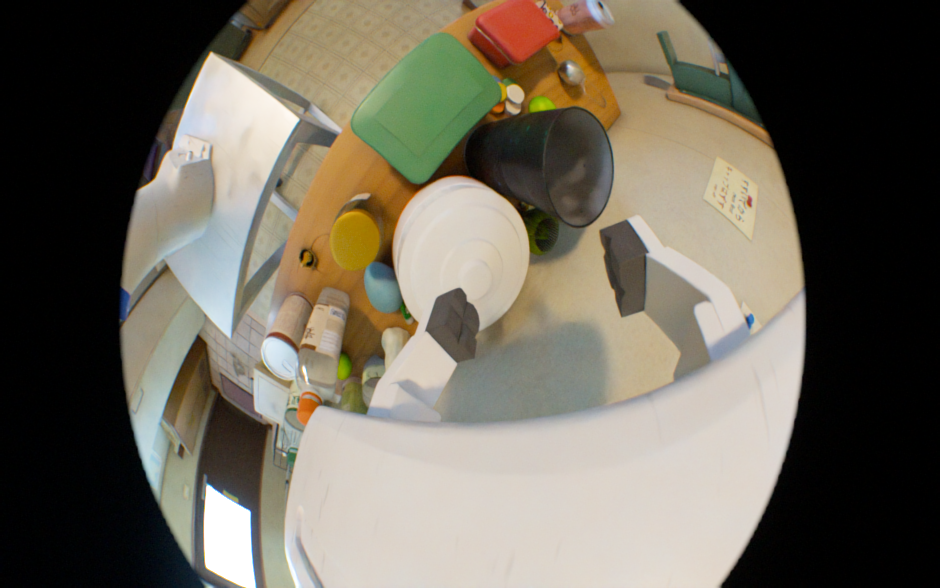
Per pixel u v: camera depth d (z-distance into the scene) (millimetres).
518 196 202
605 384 185
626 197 229
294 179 693
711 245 101
